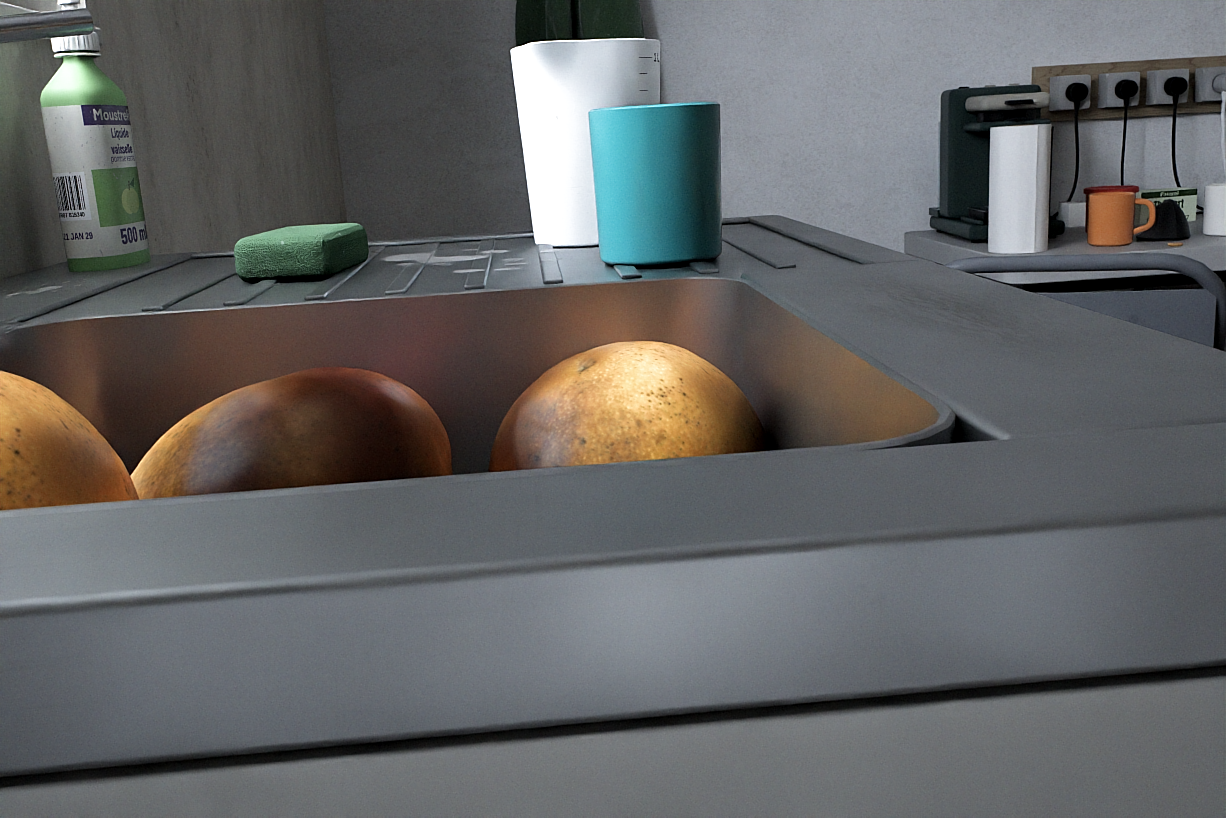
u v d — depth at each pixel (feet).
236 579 0.735
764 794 0.789
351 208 8.309
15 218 2.921
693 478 0.888
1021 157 6.784
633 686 0.760
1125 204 6.930
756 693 0.768
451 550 0.764
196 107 4.644
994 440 0.942
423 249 2.954
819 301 1.708
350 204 8.302
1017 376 1.160
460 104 8.204
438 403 2.088
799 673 0.767
